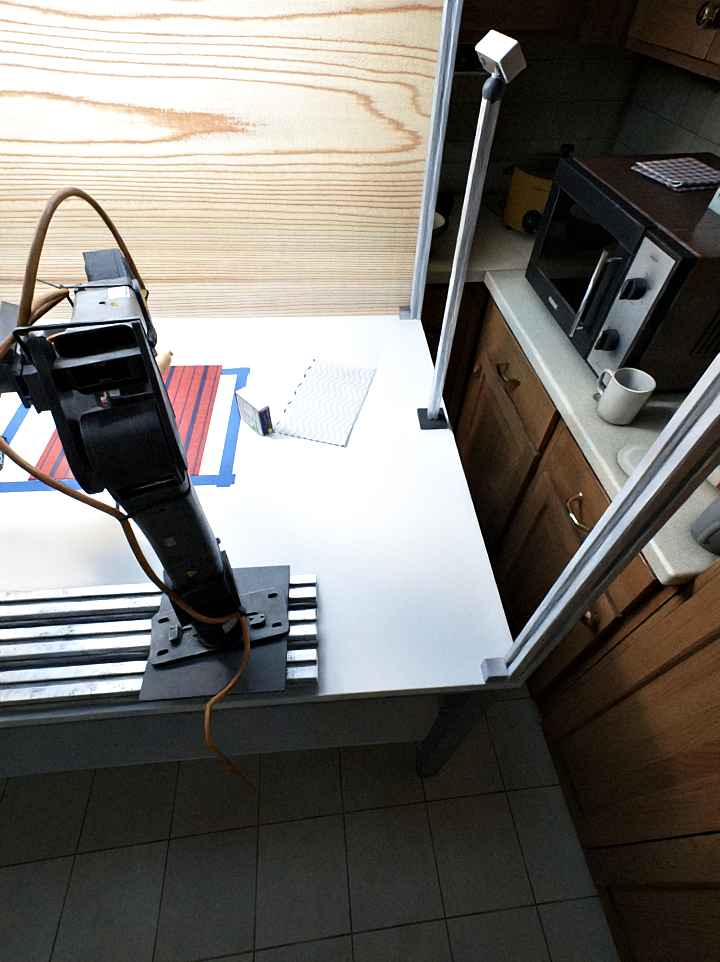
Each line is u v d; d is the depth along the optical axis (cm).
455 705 86.0
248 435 100.5
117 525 84.6
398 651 70.8
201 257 118.1
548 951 113.3
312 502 89.0
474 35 128.8
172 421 38.9
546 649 58.7
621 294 91.1
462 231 73.7
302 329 127.8
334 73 93.7
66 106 94.9
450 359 171.7
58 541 82.2
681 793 80.5
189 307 127.8
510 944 113.8
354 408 106.6
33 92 93.1
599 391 101.7
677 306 87.8
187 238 114.5
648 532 39.0
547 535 119.9
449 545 83.4
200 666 64.3
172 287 123.3
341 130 100.5
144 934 113.6
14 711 64.6
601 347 100.0
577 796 116.8
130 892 118.2
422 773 128.3
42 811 128.3
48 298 44.0
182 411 104.6
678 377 101.4
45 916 115.4
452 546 83.3
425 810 129.8
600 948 113.9
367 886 119.6
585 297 101.0
